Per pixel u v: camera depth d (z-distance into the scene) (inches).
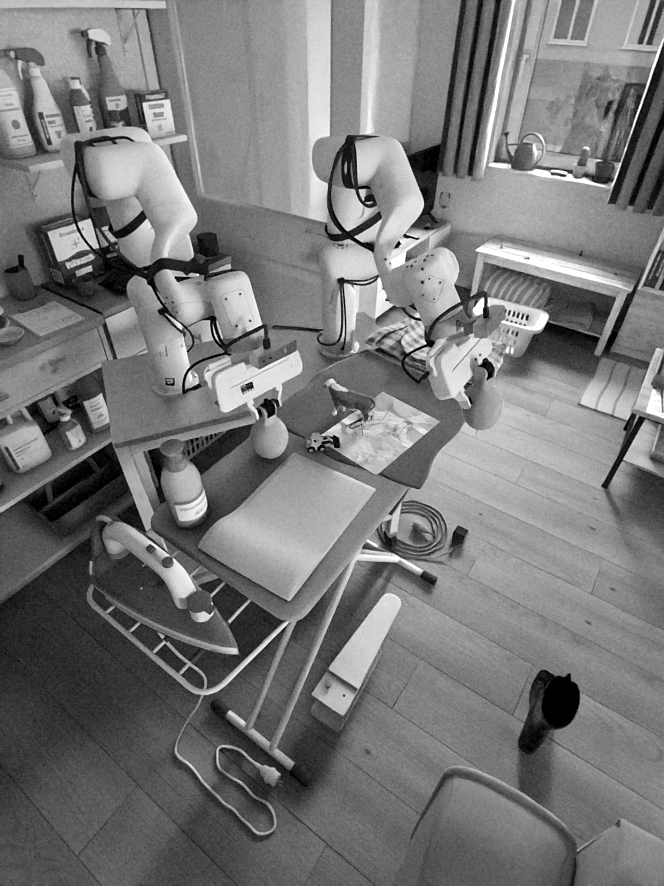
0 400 54.26
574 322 122.16
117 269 67.28
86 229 66.28
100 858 48.05
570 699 51.78
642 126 103.68
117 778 53.21
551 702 60.05
